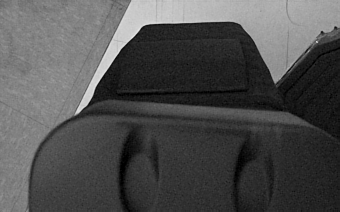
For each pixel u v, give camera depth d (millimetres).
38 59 1335
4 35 1334
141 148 89
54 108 1351
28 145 1371
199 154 87
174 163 88
